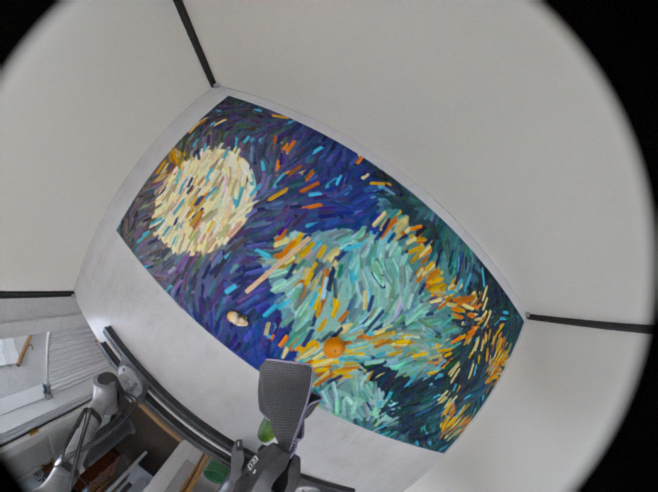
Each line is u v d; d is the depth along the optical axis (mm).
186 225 434
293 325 412
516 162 177
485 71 103
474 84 134
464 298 415
